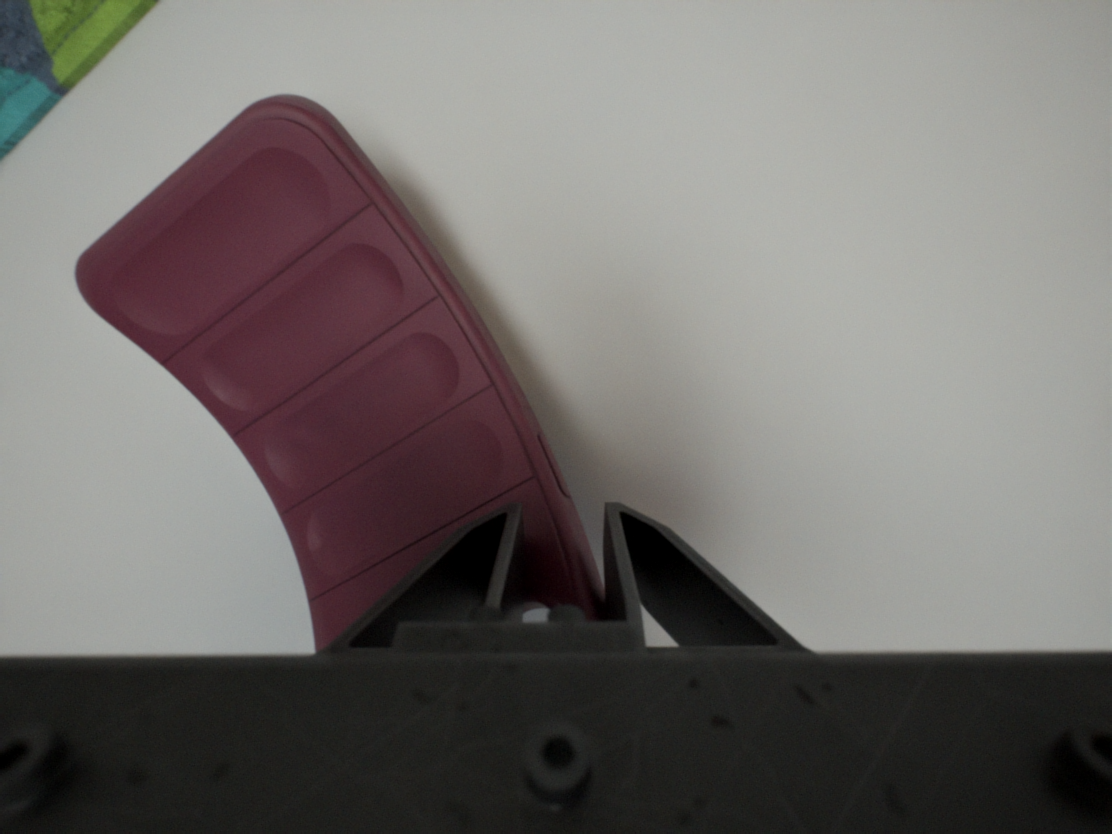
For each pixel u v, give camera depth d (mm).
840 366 186
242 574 193
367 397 142
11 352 173
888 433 192
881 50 166
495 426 132
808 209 175
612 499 193
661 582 107
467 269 174
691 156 170
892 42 165
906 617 208
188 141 163
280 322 138
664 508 195
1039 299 184
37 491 183
